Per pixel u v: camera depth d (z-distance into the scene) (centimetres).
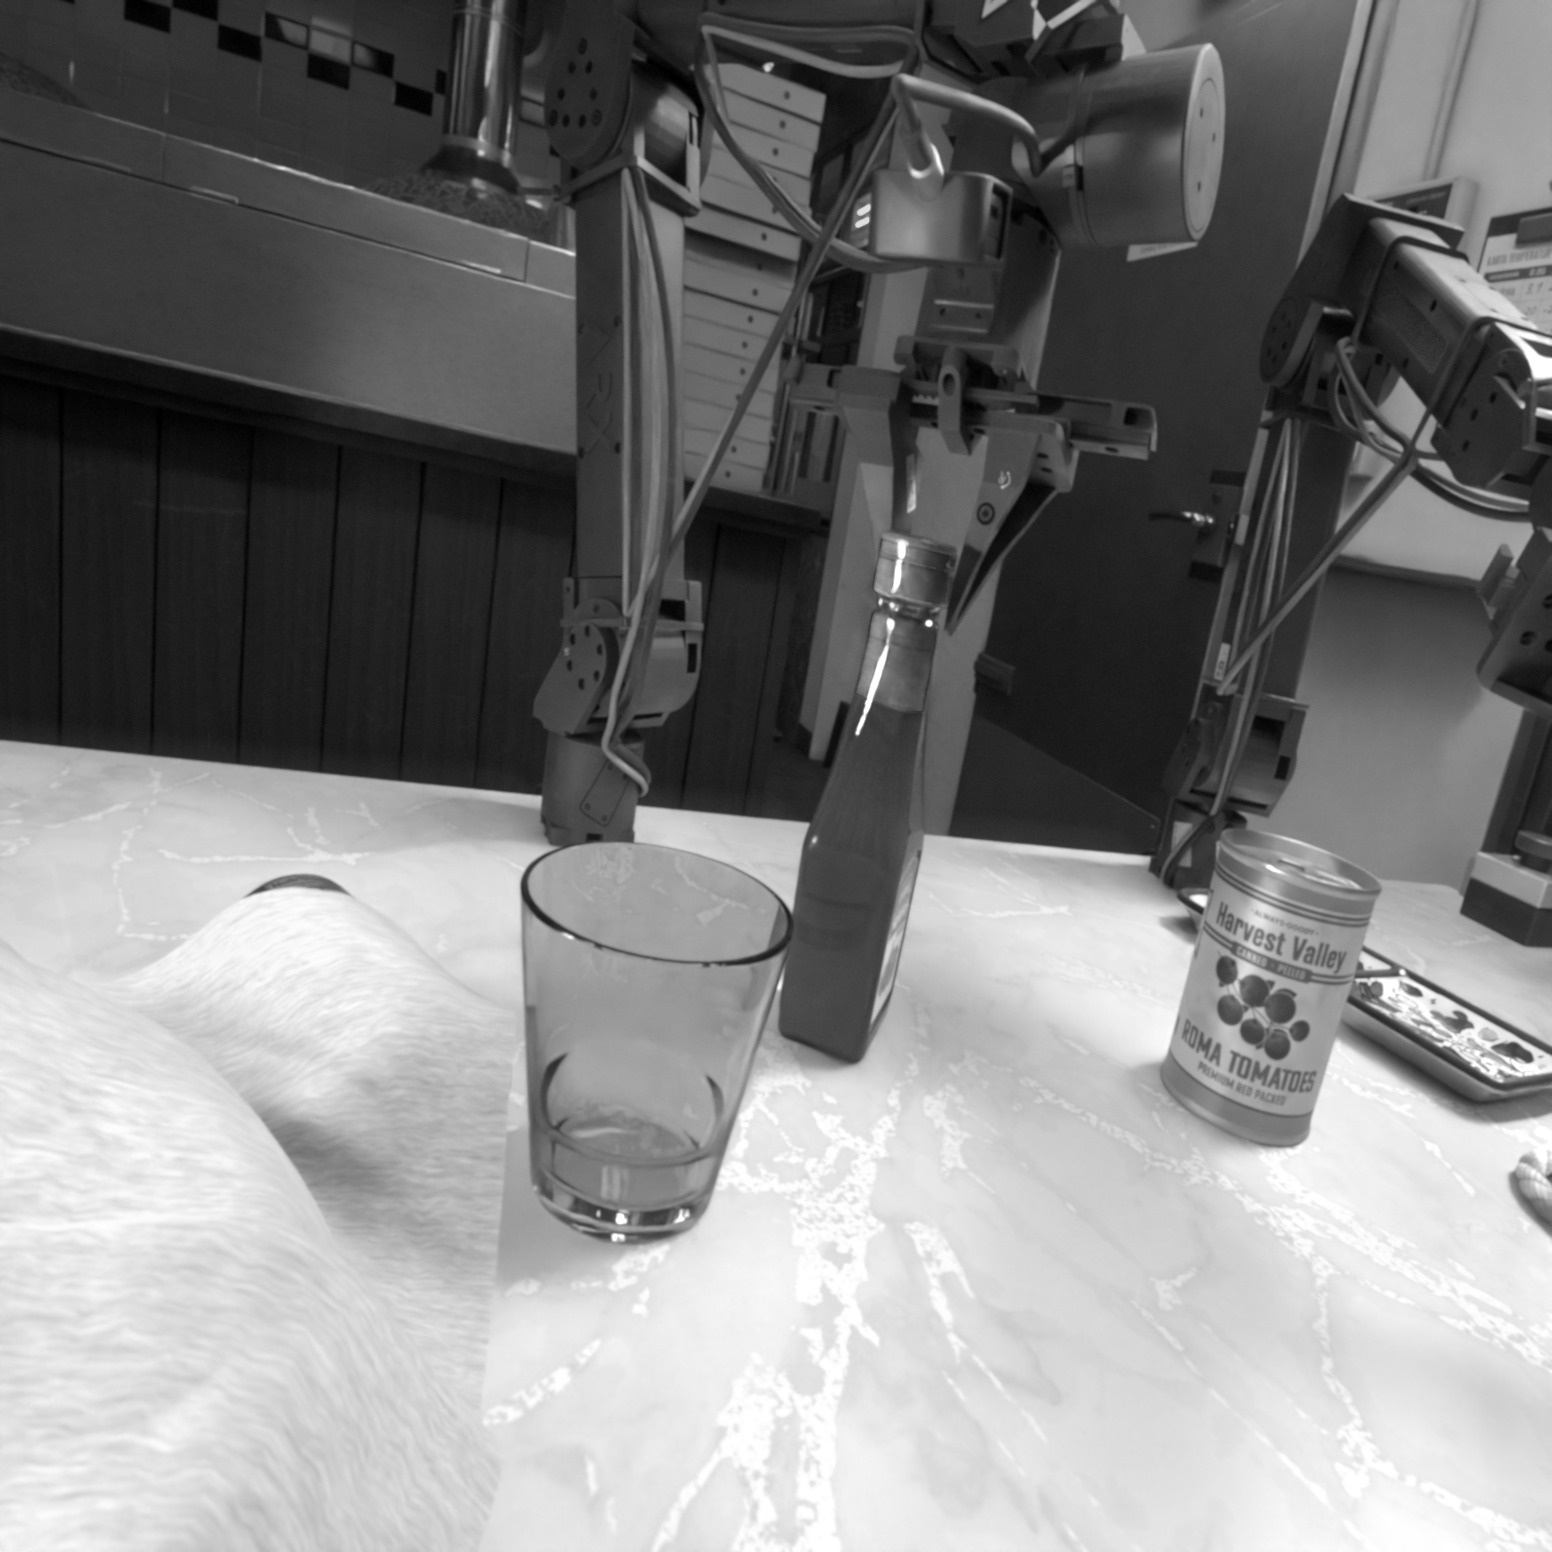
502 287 164.2
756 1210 34.7
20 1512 14.7
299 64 486.7
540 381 169.6
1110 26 40.4
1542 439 48.4
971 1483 26.3
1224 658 78.4
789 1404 27.4
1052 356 276.0
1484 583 39.9
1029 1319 32.5
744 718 181.9
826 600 436.2
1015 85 42.8
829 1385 28.3
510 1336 27.5
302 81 488.8
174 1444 15.7
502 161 383.0
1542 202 155.3
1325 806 185.7
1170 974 63.9
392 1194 27.9
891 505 44.8
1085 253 264.7
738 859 66.7
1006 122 37.2
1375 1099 53.1
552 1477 24.0
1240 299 210.1
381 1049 28.4
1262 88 208.3
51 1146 20.2
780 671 181.9
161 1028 24.7
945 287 42.4
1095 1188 40.1
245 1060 30.2
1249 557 76.5
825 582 439.0
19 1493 14.9
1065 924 68.5
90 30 457.7
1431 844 165.2
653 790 179.9
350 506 152.9
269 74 483.8
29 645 143.6
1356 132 189.6
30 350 130.9
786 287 195.9
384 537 155.5
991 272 40.9
